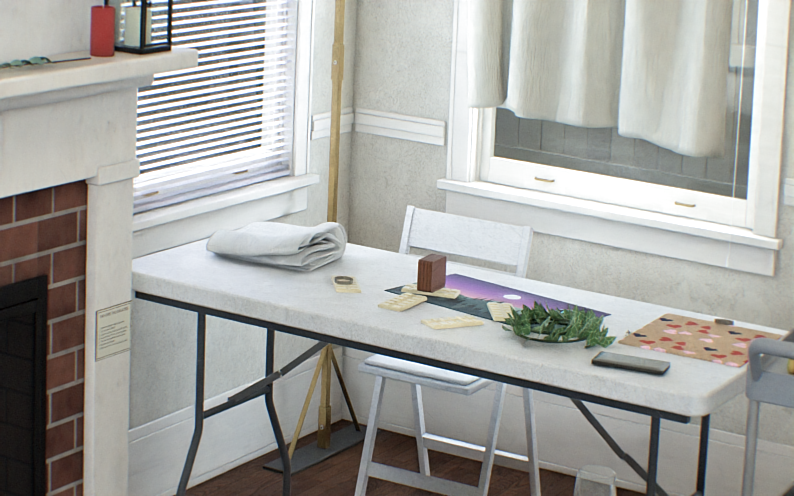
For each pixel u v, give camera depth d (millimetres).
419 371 6172
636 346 5226
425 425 7256
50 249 5140
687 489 6751
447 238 6422
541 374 5038
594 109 6364
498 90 6502
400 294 5598
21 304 5034
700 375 5003
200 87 9824
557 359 5068
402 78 7159
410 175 7187
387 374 6211
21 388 5175
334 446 7092
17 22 4923
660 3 6172
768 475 6593
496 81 6490
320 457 6968
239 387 6821
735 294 6598
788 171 6454
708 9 6081
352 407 7202
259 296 5489
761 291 6549
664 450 6780
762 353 4398
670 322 5472
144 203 6283
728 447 6657
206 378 6654
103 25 5041
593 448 6918
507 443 7090
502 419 7090
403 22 7131
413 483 6318
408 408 7285
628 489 6864
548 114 6443
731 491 6668
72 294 5242
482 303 5557
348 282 5636
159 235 6310
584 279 6879
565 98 6412
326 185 7182
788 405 4452
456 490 6250
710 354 5179
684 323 5471
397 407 7308
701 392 4859
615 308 5606
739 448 6637
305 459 6937
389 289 5644
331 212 6932
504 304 5520
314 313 5369
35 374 5101
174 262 5803
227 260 5867
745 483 4533
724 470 6673
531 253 6973
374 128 7227
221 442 6751
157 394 6419
